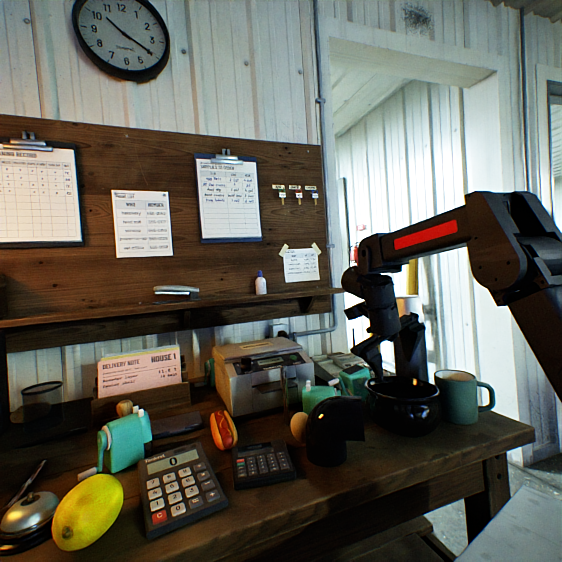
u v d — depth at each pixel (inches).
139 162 43.18
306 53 53.09
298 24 53.38
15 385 39.39
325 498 19.80
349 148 121.78
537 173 72.48
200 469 22.33
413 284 92.50
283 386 28.87
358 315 27.11
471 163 78.22
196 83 46.70
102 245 41.49
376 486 21.09
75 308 40.36
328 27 54.25
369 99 101.82
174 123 46.25
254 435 27.70
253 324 49.70
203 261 45.86
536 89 72.43
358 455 23.83
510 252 13.70
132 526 18.74
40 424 33.24
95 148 41.44
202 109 46.92
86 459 26.15
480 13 67.91
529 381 71.35
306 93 53.42
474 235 15.16
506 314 69.27
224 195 46.52
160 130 44.20
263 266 49.01
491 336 72.61
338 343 53.99
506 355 69.93
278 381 32.02
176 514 18.54
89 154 41.19
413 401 24.79
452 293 85.26
